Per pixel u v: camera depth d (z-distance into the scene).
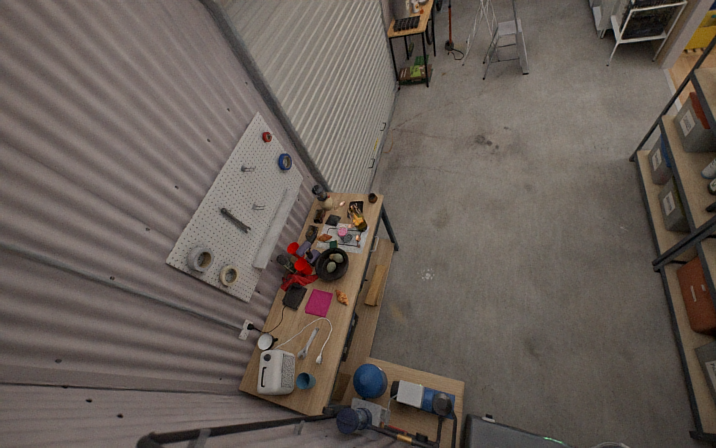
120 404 0.977
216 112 1.507
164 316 1.339
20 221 0.885
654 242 2.302
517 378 2.162
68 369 1.020
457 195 3.130
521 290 2.466
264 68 1.738
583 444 1.887
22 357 0.917
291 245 2.106
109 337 1.127
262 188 1.817
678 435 1.793
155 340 1.295
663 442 1.795
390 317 2.655
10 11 0.826
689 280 1.987
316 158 2.375
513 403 2.093
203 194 1.463
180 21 1.288
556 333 2.239
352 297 1.892
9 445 0.574
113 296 1.134
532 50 4.002
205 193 1.484
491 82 3.898
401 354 2.468
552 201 2.798
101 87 1.035
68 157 0.980
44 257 0.917
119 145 1.114
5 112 0.840
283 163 1.936
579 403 1.995
